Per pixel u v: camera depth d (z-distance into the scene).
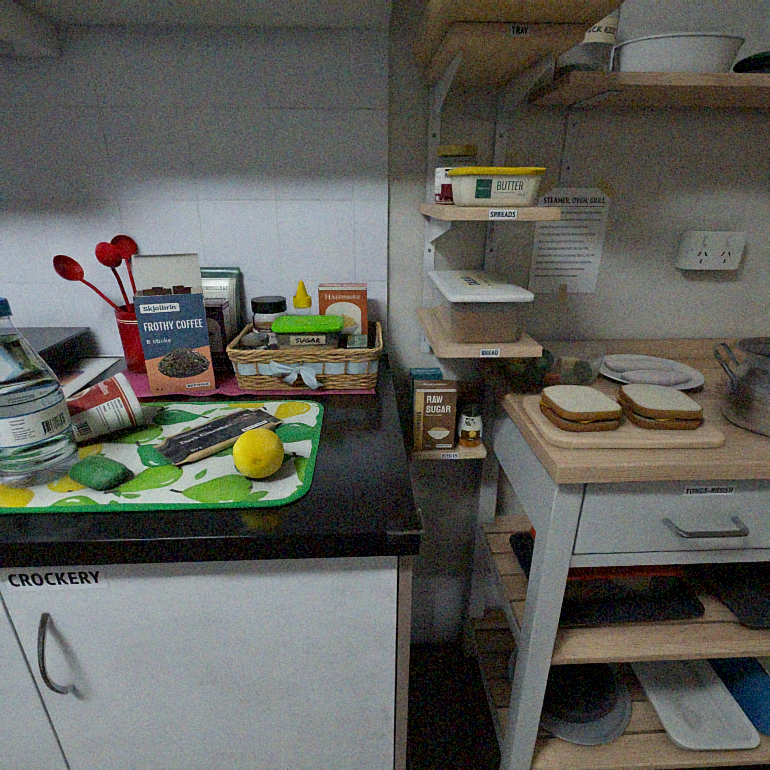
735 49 0.740
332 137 0.879
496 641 1.221
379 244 0.955
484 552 1.137
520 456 0.875
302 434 0.679
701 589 0.973
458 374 1.078
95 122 0.853
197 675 0.586
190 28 0.808
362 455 0.636
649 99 0.823
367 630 0.571
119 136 0.863
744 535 0.689
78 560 0.488
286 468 0.597
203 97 0.846
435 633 1.369
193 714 0.613
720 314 1.053
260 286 0.976
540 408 0.786
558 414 0.720
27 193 0.891
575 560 0.745
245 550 0.493
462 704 1.220
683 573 0.906
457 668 1.312
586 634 0.873
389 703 0.622
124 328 0.878
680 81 0.716
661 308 1.041
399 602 0.556
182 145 0.873
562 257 0.987
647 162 0.928
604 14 0.568
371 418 0.741
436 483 1.186
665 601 0.940
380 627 0.570
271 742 0.641
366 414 0.754
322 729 0.635
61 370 0.932
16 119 0.846
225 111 0.856
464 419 0.967
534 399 0.825
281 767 0.662
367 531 0.494
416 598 1.315
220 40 0.816
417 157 0.906
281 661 0.584
